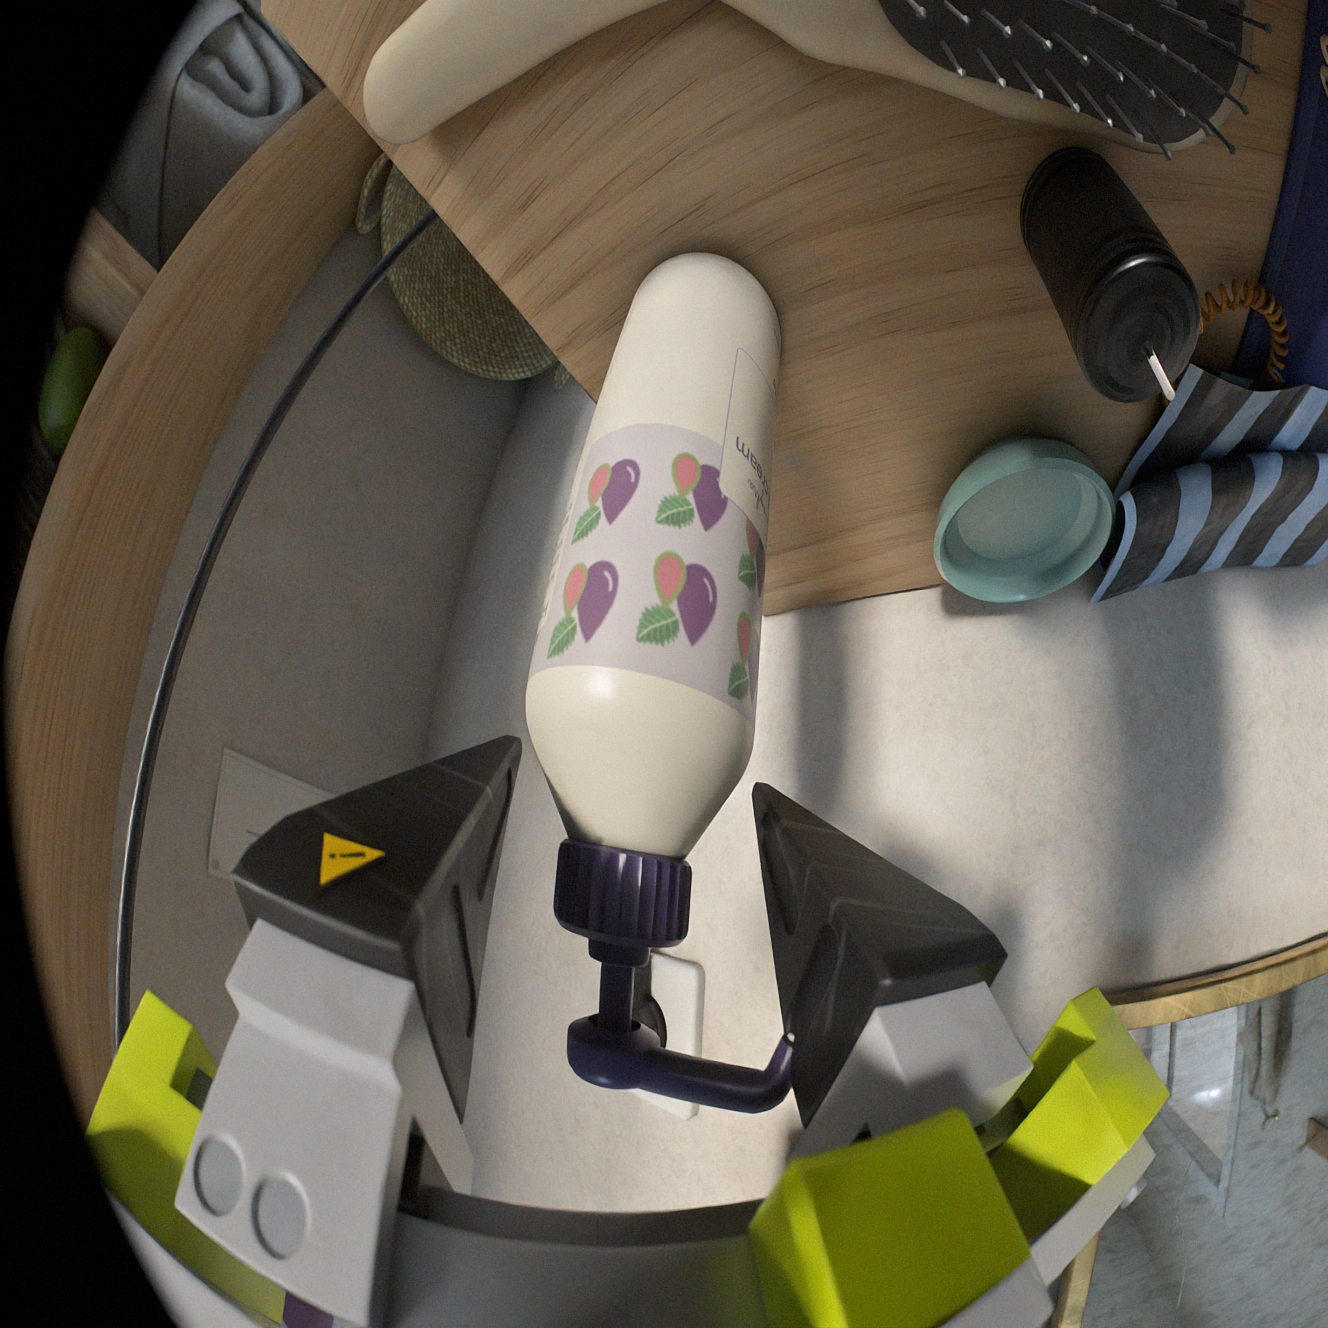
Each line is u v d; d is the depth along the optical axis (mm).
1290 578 145
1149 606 192
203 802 217
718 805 94
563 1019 292
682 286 105
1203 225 67
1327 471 86
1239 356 89
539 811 363
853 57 59
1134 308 62
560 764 78
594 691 74
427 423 533
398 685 496
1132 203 59
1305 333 66
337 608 409
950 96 70
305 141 116
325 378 362
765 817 99
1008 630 229
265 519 303
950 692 236
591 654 75
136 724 136
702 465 91
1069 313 76
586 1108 261
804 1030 69
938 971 54
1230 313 82
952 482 186
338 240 318
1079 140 67
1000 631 231
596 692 74
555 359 555
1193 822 156
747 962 245
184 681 202
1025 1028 172
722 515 92
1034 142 73
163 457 109
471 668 502
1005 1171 53
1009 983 182
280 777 320
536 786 373
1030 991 176
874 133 82
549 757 80
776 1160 202
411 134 57
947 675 240
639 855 80
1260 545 143
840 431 171
